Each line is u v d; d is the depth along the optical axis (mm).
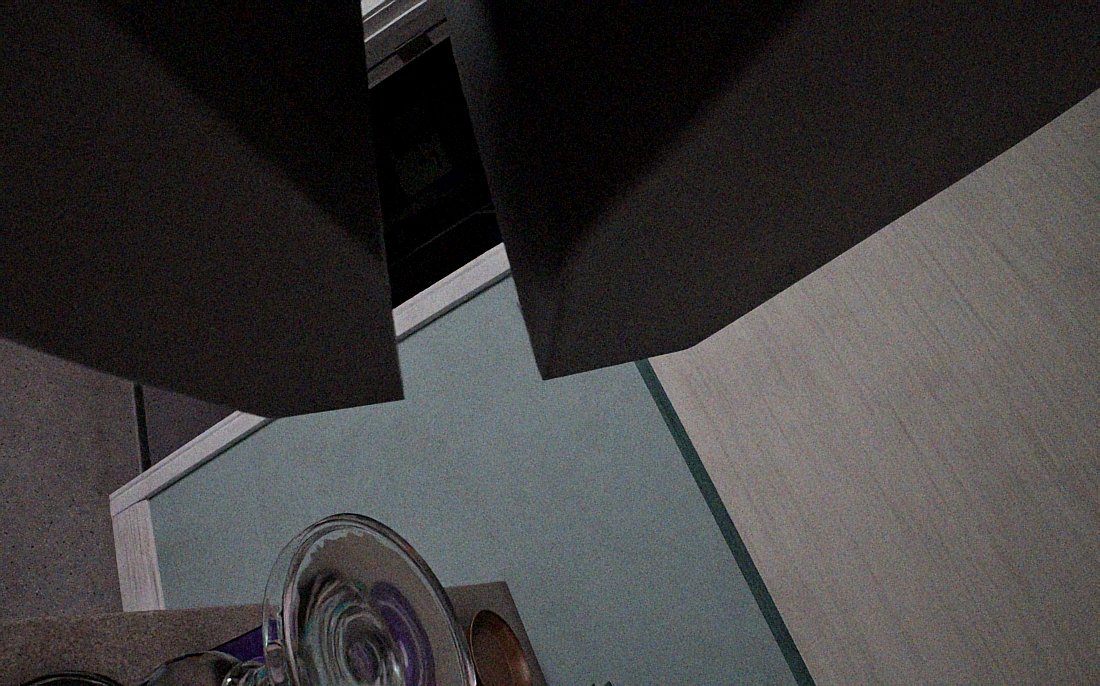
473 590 851
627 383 995
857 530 817
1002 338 820
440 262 3264
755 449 898
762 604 830
